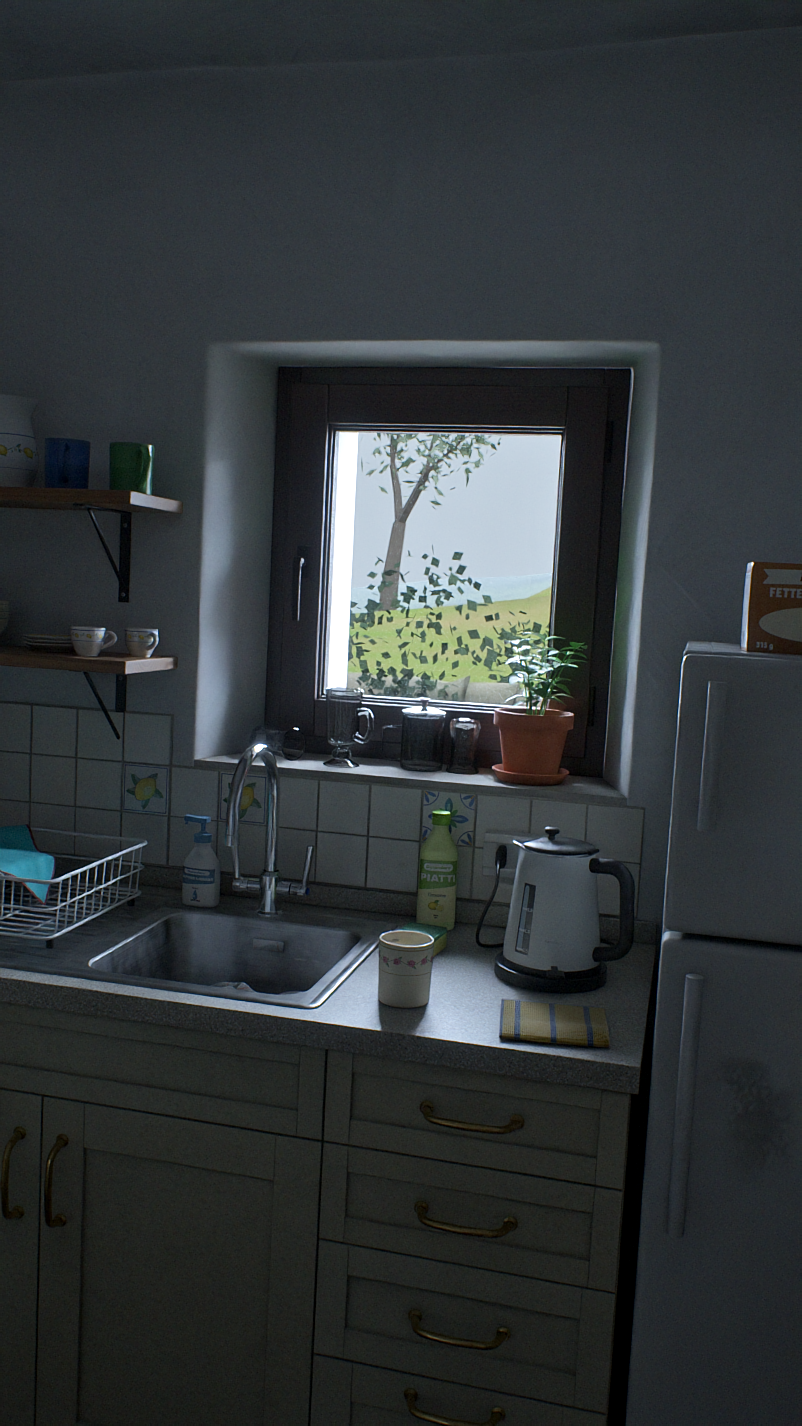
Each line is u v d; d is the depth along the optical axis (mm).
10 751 2451
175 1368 1831
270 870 2204
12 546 2418
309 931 2160
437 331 2180
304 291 2230
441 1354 1716
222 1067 1770
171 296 2294
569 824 2183
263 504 2482
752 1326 1575
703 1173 1574
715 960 1547
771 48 2002
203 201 2264
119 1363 1854
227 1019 1720
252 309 2255
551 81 2093
